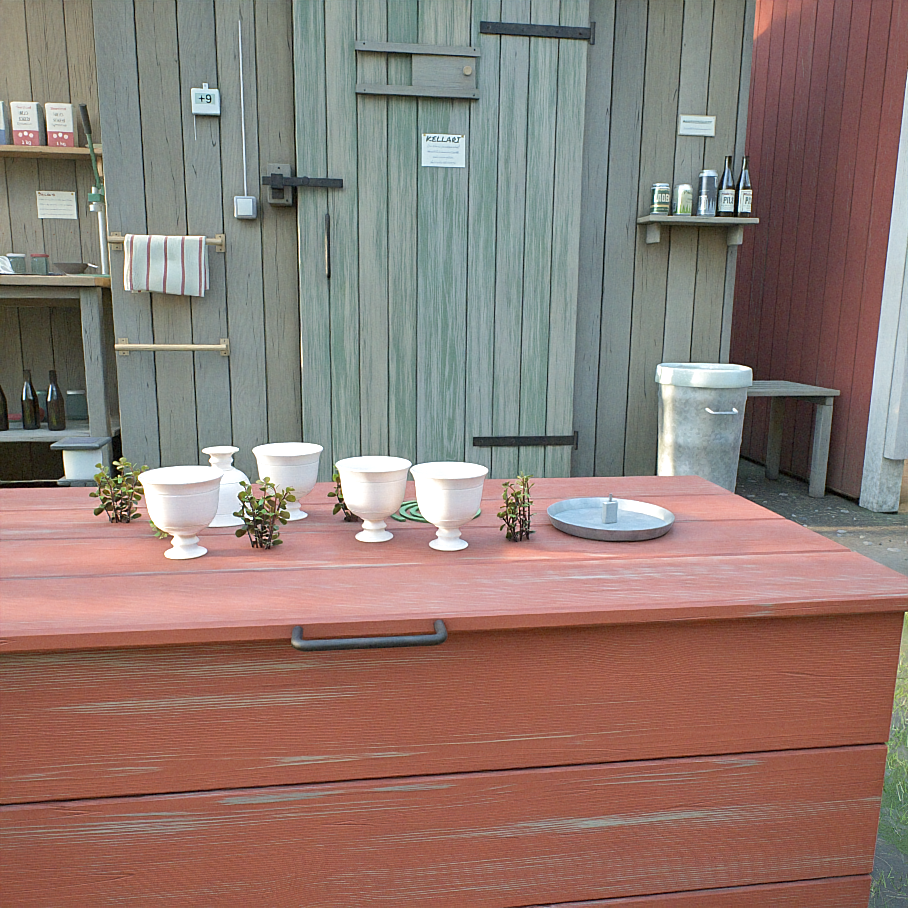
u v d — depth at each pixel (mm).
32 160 3224
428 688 728
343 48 2656
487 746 747
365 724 726
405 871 760
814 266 3497
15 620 664
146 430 2881
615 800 777
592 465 3140
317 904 754
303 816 735
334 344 2834
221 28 2670
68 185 3259
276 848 737
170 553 832
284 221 2811
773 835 810
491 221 2829
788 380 3712
